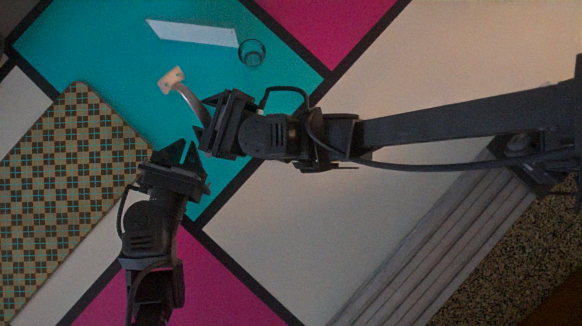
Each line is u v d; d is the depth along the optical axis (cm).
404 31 86.4
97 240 84.9
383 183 85.5
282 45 86.3
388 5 86.6
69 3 86.4
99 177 85.0
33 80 85.8
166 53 86.1
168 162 70.6
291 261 84.9
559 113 34.7
